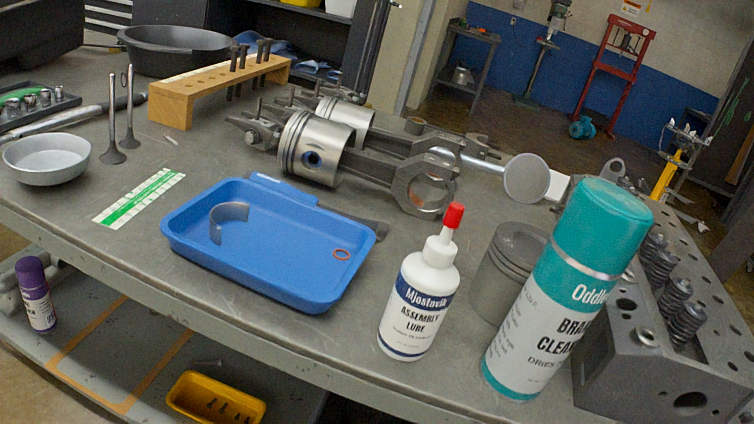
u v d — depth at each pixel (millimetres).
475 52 6636
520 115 5447
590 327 413
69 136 504
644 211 283
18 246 1414
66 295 1028
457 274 356
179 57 838
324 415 949
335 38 2750
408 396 361
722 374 314
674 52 5724
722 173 3777
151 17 2212
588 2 5822
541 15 6109
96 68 851
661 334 348
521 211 725
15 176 424
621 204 281
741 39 5299
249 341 384
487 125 4519
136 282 397
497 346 366
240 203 485
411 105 4329
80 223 421
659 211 652
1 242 1400
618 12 5748
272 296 401
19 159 460
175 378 930
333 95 904
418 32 2670
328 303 382
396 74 2846
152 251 418
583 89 6036
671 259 430
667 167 3457
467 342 420
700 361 337
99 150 559
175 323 1070
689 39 5570
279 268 445
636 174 4594
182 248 412
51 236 413
